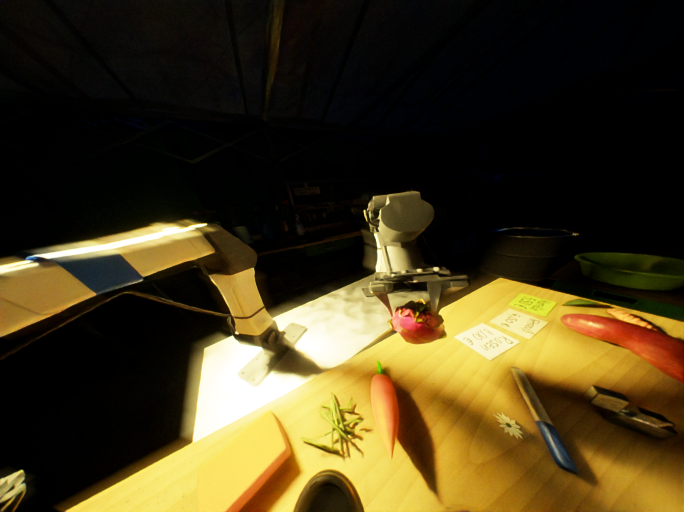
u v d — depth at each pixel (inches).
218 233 9.67
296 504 5.34
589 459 7.44
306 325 20.27
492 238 56.05
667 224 109.26
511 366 11.68
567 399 9.57
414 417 9.57
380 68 50.47
